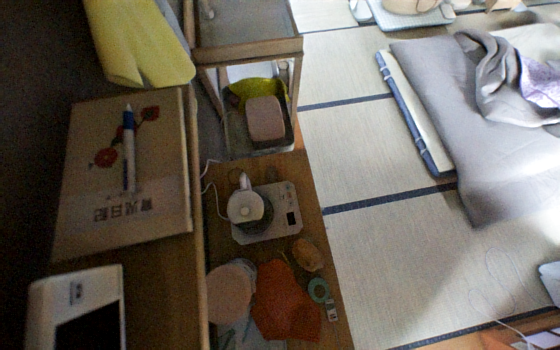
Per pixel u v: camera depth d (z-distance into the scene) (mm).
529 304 1389
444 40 1967
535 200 1554
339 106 1879
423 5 2116
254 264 691
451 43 1953
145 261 231
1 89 226
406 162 1712
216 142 1172
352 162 1700
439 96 1731
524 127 1654
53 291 154
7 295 202
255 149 972
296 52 955
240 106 1024
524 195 1558
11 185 220
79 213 235
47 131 267
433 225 1547
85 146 262
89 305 177
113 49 285
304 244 660
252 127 893
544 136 1632
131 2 362
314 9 2299
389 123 1833
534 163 1574
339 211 1563
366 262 1450
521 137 1620
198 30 985
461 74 1821
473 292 1405
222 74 1357
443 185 1653
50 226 251
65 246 223
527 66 1723
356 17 2233
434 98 1721
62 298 159
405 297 1384
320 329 629
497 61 1721
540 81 1660
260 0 1040
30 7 273
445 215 1574
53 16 304
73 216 234
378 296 1382
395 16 2225
